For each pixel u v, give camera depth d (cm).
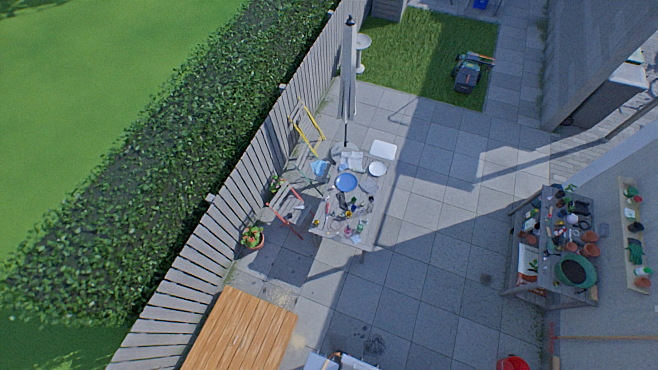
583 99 428.1
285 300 370.8
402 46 605.7
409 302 369.0
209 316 341.2
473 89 517.3
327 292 375.3
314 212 428.7
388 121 510.1
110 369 234.0
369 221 342.8
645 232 263.4
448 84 552.2
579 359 288.2
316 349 344.9
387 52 597.1
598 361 267.1
